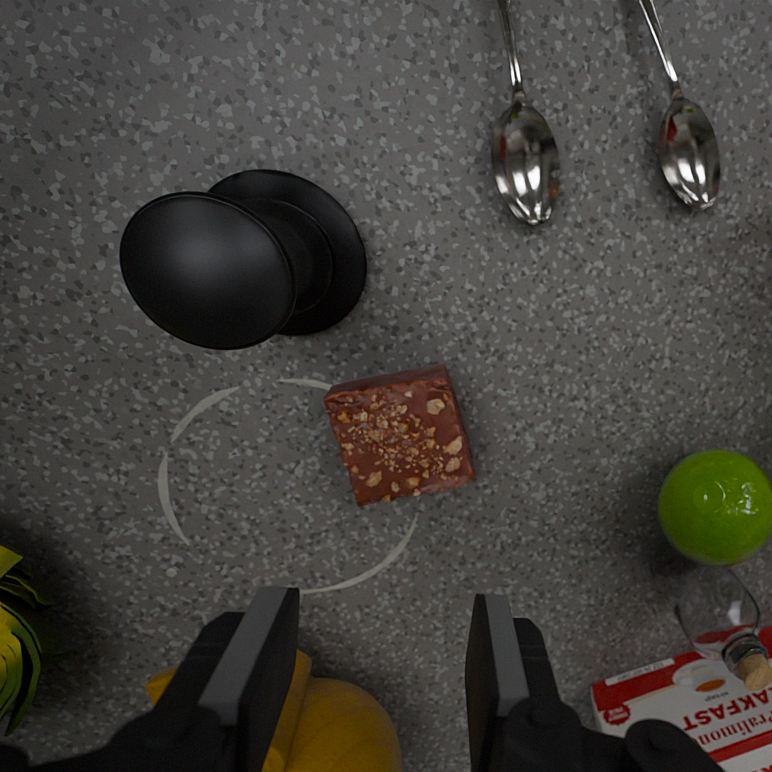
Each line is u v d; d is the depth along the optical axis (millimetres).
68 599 271
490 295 273
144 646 289
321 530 292
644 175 273
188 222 151
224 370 255
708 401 325
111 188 222
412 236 255
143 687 296
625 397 311
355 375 270
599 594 353
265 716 102
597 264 282
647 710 349
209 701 87
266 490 278
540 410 301
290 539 289
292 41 221
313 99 229
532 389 295
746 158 283
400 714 345
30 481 250
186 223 150
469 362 282
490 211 260
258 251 158
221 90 220
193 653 102
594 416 310
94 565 269
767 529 282
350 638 318
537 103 250
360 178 242
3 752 72
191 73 216
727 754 321
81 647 281
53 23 202
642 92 260
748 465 284
